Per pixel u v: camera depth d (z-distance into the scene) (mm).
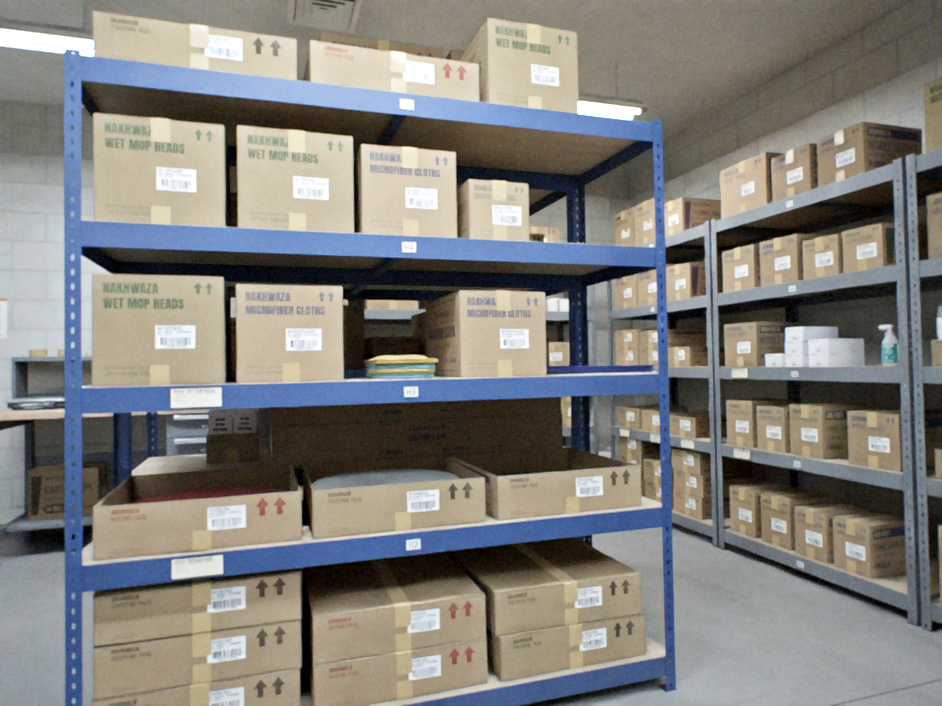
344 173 1927
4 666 2459
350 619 1905
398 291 3233
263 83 1832
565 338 5693
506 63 2113
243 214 1831
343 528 1896
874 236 2881
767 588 3154
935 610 2608
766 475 4355
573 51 2194
